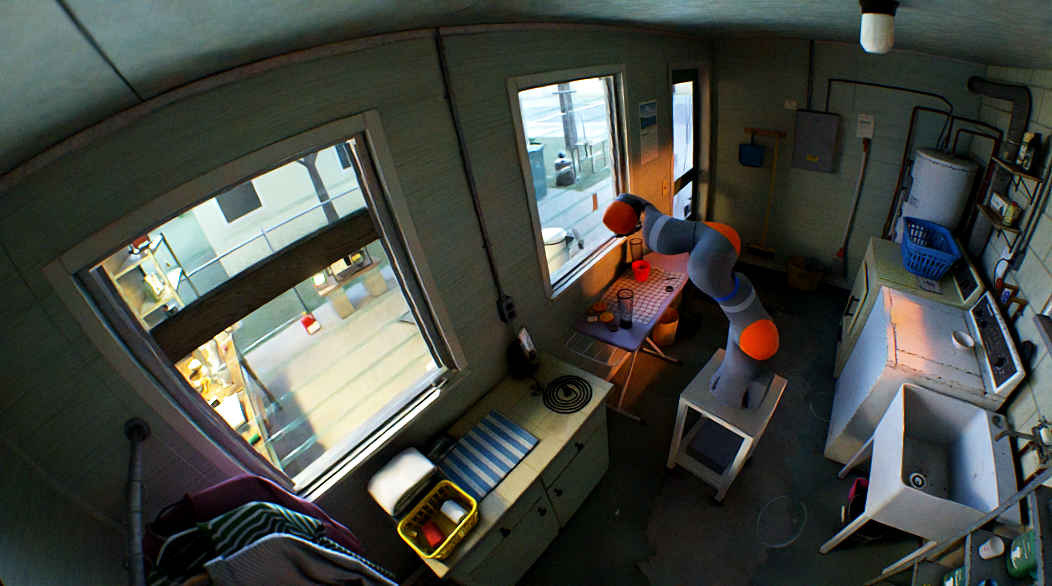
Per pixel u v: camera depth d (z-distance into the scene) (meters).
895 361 1.212
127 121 0.393
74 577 0.232
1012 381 0.816
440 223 1.134
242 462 0.773
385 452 1.172
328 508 1.008
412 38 0.836
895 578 1.041
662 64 2.021
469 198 1.198
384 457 1.173
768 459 1.839
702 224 1.095
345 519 1.073
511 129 1.251
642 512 1.744
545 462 1.215
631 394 2.462
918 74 1.696
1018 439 0.747
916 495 0.807
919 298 1.482
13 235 0.251
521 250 1.482
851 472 1.605
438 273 1.183
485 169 1.215
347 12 0.498
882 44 0.620
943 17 0.547
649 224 1.175
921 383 1.146
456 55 0.978
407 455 1.132
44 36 0.096
